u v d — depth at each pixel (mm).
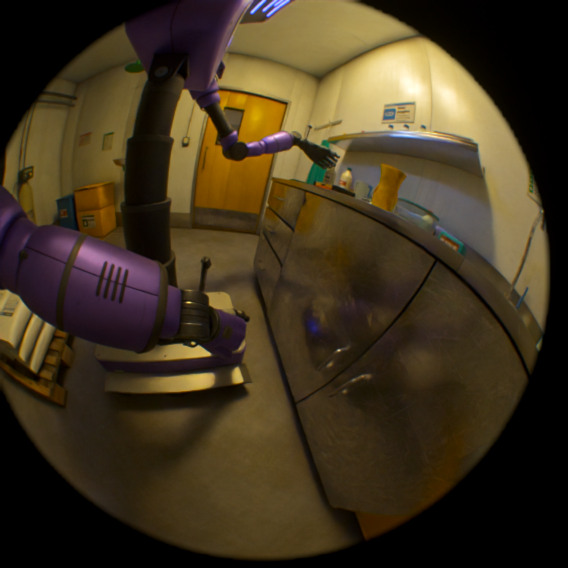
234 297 1260
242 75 1043
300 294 683
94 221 1333
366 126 781
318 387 479
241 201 2214
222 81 1060
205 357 546
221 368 616
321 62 751
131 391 389
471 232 291
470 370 78
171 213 2002
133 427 344
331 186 652
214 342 359
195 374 559
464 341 110
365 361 325
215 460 357
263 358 878
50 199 831
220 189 2046
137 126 195
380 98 536
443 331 157
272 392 708
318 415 437
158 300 166
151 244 362
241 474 319
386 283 304
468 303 117
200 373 569
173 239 1833
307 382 548
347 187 939
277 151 832
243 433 499
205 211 2176
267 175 2062
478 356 72
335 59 611
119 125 991
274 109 1484
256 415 588
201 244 1872
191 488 200
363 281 372
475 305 102
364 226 371
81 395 298
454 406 75
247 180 2053
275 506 175
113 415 335
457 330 129
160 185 313
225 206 2205
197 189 1966
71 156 826
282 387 741
